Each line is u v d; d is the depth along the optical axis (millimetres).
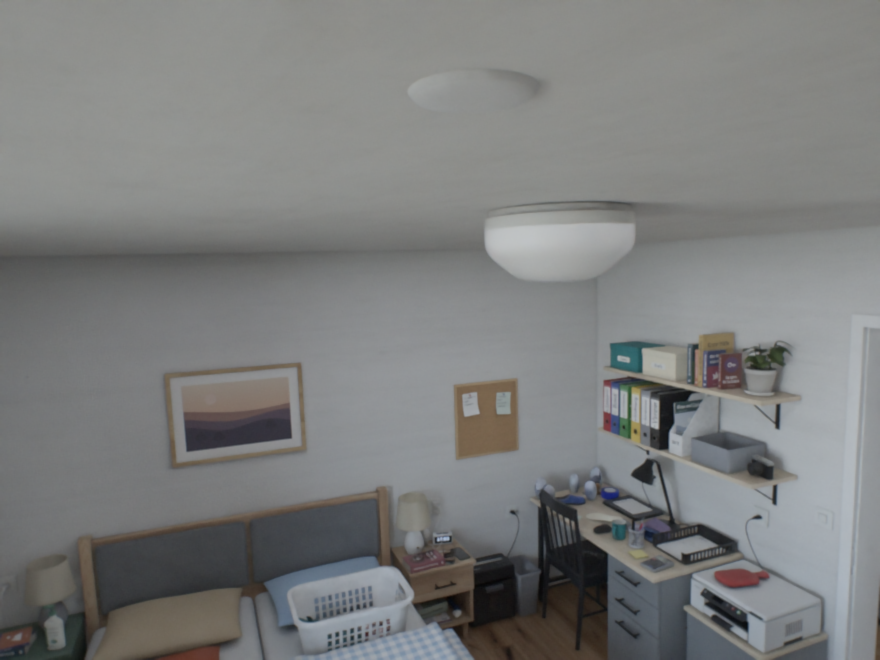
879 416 2635
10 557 3072
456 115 480
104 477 3196
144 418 3239
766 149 670
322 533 3568
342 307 3579
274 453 3493
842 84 426
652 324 3748
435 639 2682
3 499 3035
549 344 4142
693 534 3430
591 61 362
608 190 1002
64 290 3042
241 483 3464
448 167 726
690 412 3314
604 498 4013
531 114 484
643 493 3943
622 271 3974
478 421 3985
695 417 3223
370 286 3630
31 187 786
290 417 3516
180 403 3286
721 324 3251
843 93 450
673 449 3270
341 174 755
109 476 3204
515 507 4159
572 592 4250
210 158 627
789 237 2843
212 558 3342
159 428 3272
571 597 4186
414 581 3522
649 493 3888
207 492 3399
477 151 632
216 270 3298
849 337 2614
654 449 3373
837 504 2720
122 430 3205
